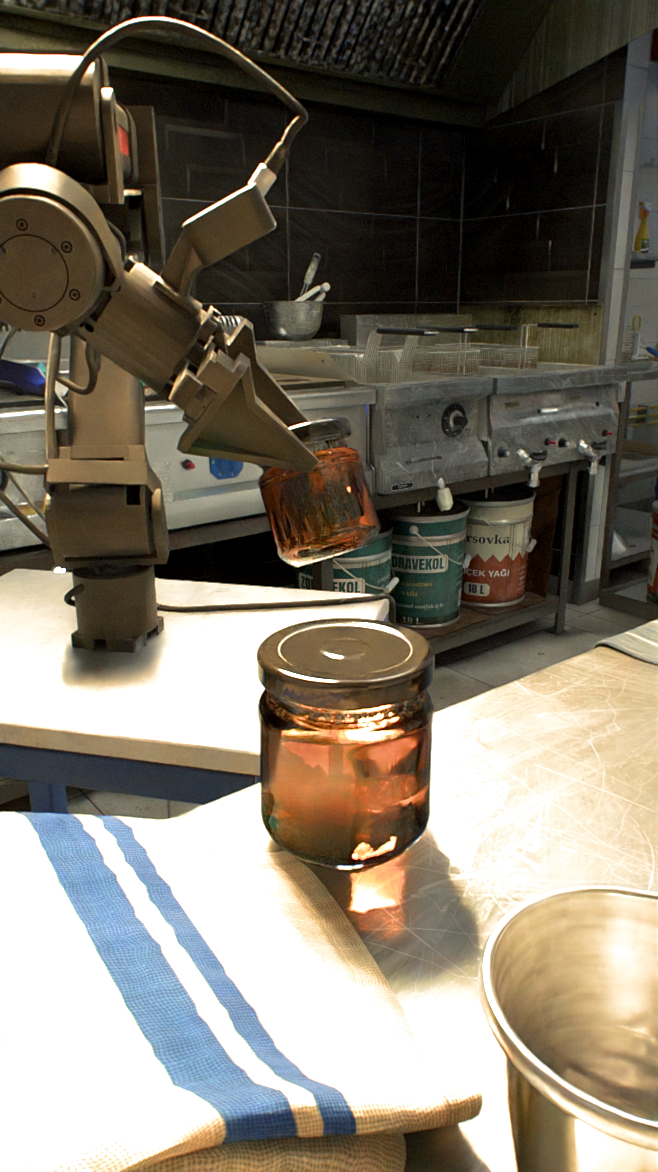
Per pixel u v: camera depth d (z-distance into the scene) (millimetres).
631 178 2829
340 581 2367
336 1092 203
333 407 2107
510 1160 220
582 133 2849
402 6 2571
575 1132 107
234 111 2636
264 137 2722
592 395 2722
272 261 2844
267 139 2730
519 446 2528
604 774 399
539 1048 139
